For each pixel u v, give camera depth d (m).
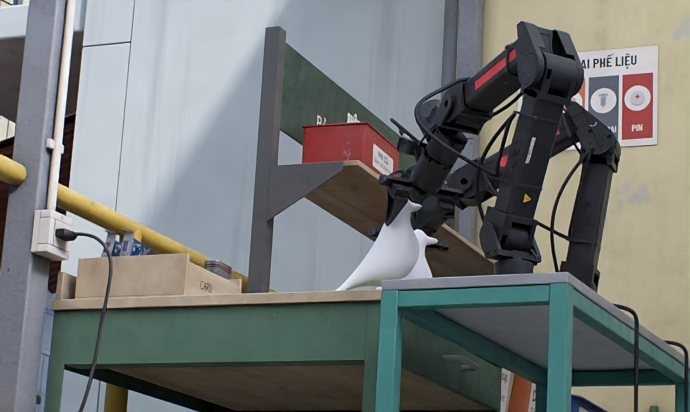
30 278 2.789
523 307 2.574
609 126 4.903
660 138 4.837
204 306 2.737
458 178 3.068
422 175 2.873
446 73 5.246
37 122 2.858
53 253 2.798
